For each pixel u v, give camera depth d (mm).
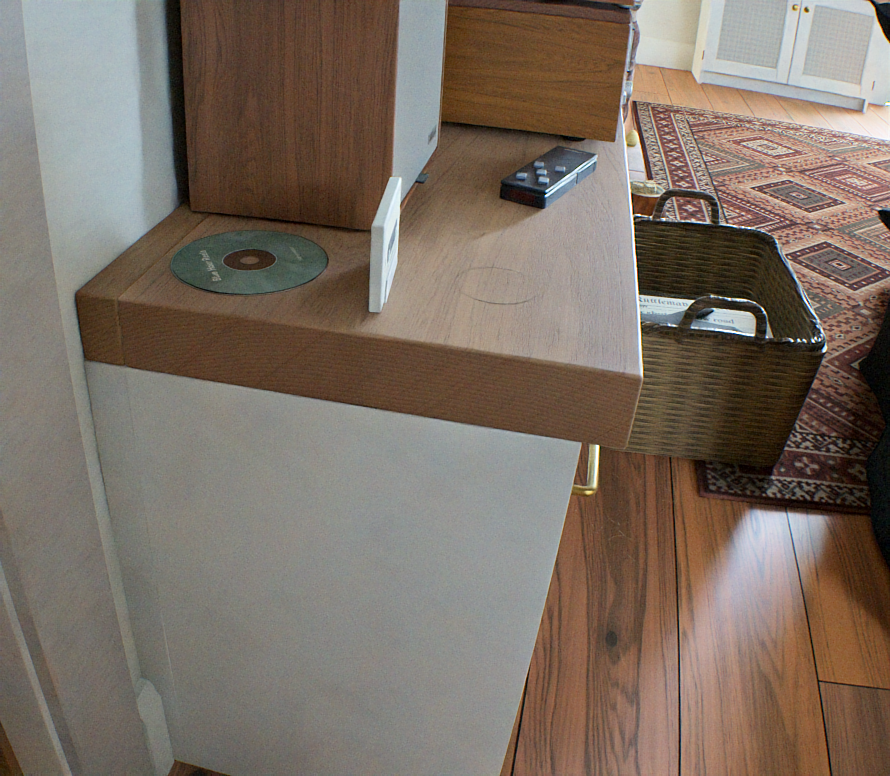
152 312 600
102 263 647
